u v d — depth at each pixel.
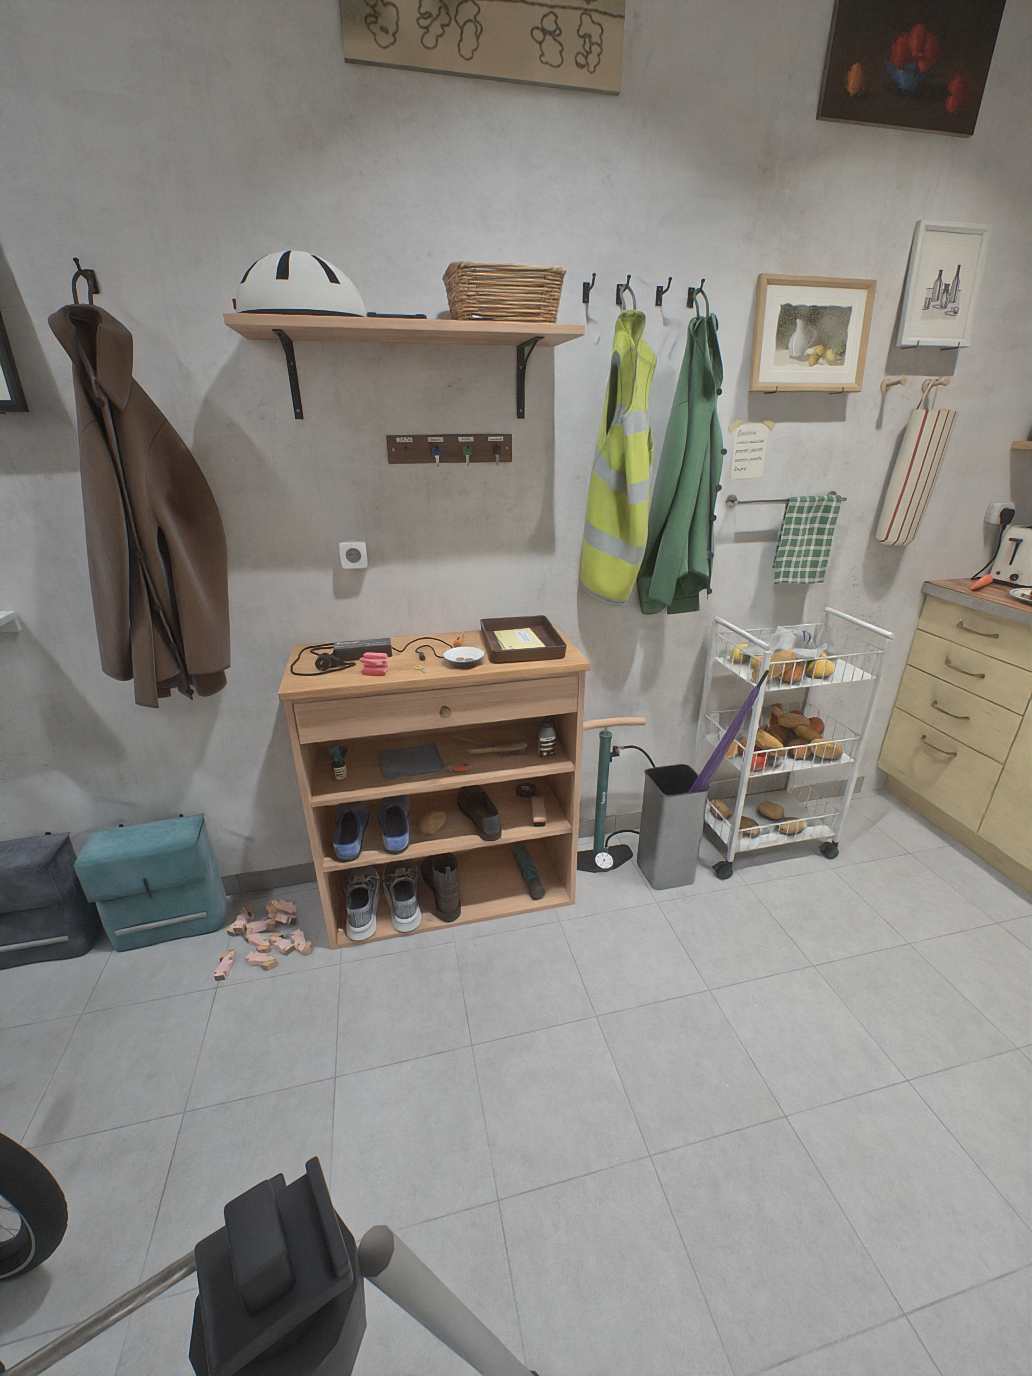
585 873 2.026
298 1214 0.336
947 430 1.762
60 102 1.135
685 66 1.341
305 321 1.169
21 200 1.176
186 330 1.321
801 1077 1.397
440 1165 1.234
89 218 1.210
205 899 1.743
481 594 1.731
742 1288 1.058
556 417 1.581
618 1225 1.141
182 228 1.250
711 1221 1.147
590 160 1.370
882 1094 1.361
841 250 1.581
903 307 1.659
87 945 1.723
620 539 1.655
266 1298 0.298
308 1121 1.313
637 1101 1.349
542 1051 1.456
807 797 2.396
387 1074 1.406
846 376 1.687
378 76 1.226
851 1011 1.552
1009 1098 1.352
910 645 2.204
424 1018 1.537
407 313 1.406
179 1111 1.332
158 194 1.220
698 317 1.489
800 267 1.573
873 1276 1.072
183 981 1.641
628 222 1.438
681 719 2.091
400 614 1.698
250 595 1.580
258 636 1.629
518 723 1.928
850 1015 1.541
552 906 1.878
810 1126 1.300
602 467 1.556
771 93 1.400
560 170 1.364
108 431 1.224
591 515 1.618
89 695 1.586
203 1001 1.585
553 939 1.770
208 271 1.288
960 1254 1.100
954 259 1.642
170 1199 1.182
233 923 1.804
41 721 1.584
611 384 1.538
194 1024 1.524
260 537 1.528
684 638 1.957
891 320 1.689
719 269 1.529
